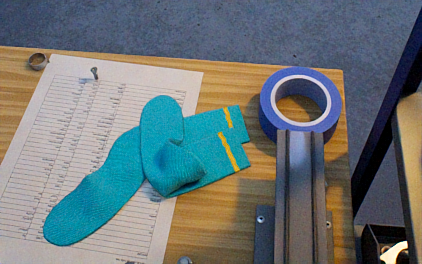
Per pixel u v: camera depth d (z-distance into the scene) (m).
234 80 0.845
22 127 0.789
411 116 0.653
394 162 1.719
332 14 2.147
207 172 0.737
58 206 0.706
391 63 1.984
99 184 0.714
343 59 1.996
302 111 0.808
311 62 1.986
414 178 0.599
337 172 0.742
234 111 0.804
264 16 2.139
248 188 0.727
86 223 0.690
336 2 2.191
